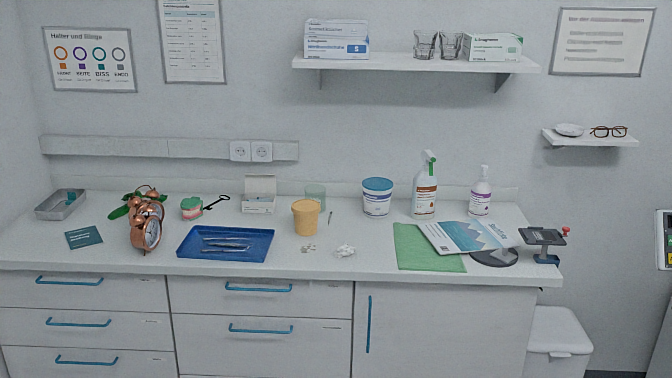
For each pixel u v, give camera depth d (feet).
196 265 5.460
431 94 6.473
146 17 6.238
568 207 7.000
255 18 6.197
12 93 6.220
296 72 6.429
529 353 6.646
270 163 6.910
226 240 5.926
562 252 7.268
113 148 6.767
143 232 5.441
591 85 6.358
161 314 5.801
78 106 6.701
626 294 7.496
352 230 6.185
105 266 5.484
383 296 5.601
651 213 6.989
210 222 6.317
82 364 5.969
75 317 5.861
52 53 6.423
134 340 5.958
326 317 5.735
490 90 6.427
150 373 6.141
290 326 5.777
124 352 6.032
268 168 6.939
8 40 6.122
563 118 6.530
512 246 5.796
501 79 6.136
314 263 5.525
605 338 7.808
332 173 6.933
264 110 6.631
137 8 6.202
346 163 6.871
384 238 6.024
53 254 5.616
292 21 6.195
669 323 7.293
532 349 6.604
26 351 6.080
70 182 7.068
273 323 5.793
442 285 5.519
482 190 6.333
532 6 6.032
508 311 5.617
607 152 6.681
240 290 5.495
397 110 6.568
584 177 6.825
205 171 6.989
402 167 6.864
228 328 5.736
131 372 6.146
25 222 6.254
